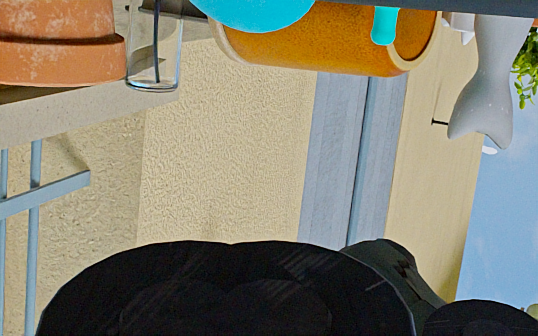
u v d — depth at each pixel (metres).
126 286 0.056
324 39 0.540
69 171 1.124
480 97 0.488
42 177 1.142
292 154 1.634
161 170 1.135
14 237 1.179
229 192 1.374
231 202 1.390
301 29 0.546
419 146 2.875
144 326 0.052
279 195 1.610
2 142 0.741
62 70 0.468
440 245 3.845
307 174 1.758
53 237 1.155
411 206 2.956
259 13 0.447
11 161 1.154
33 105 0.772
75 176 1.080
